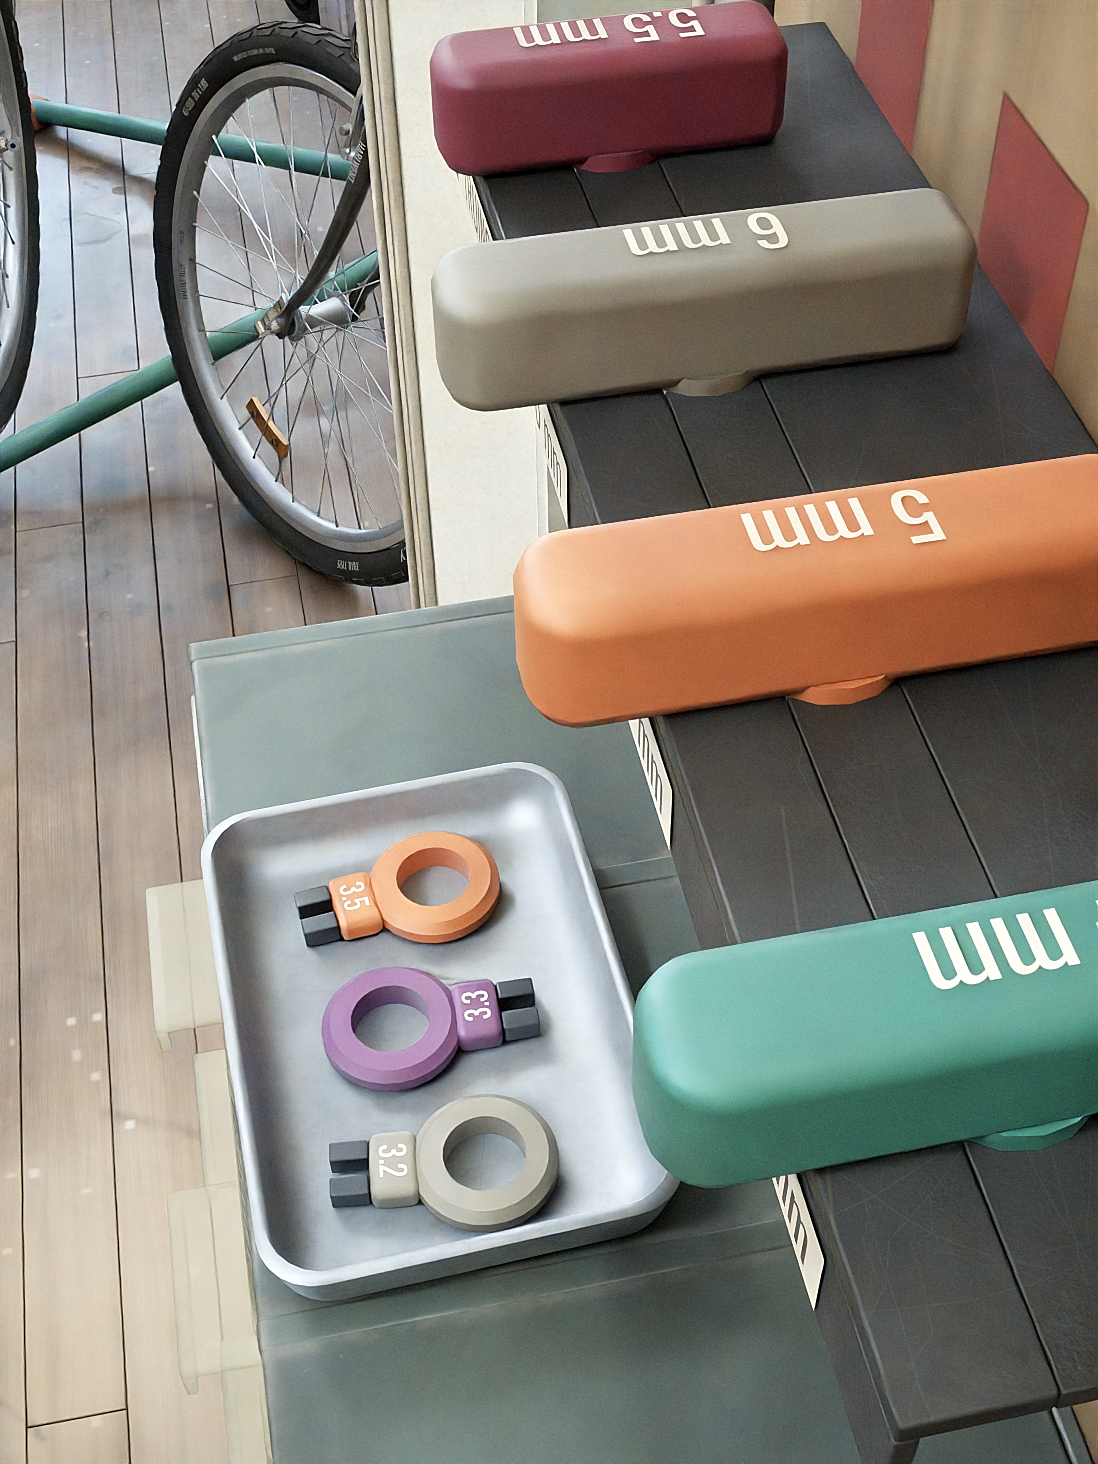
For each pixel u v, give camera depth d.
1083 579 0.232
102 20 3.403
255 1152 0.368
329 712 0.473
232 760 0.462
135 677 2.250
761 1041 0.180
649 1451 0.344
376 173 1.554
